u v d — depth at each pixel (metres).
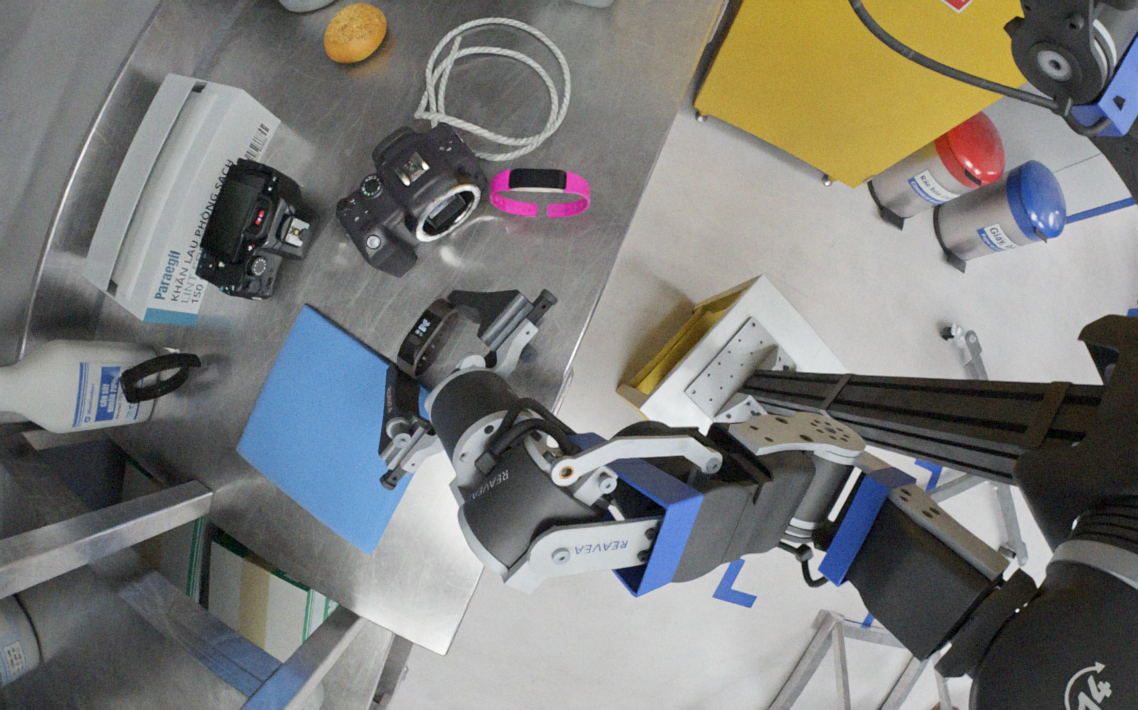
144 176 0.314
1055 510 0.152
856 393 0.443
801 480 0.231
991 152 0.849
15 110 0.224
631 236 1.286
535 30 0.381
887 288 1.275
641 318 1.277
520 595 1.250
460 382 0.254
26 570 0.157
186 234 0.329
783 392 0.631
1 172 0.235
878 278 1.277
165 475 0.373
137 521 0.267
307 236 0.362
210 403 0.376
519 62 0.386
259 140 0.370
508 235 0.379
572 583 1.250
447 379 0.260
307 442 0.366
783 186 1.289
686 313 1.277
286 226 0.328
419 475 0.372
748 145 1.295
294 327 0.370
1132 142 0.120
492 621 1.247
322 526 0.371
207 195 0.336
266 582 0.457
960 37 0.522
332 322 0.376
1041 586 0.134
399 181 0.295
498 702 1.234
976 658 0.129
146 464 0.374
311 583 0.369
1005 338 1.265
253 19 0.393
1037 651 0.105
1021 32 0.135
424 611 0.367
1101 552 0.108
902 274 1.277
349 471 0.365
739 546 0.224
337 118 0.385
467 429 0.225
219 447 0.374
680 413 0.797
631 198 0.380
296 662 0.286
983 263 1.276
